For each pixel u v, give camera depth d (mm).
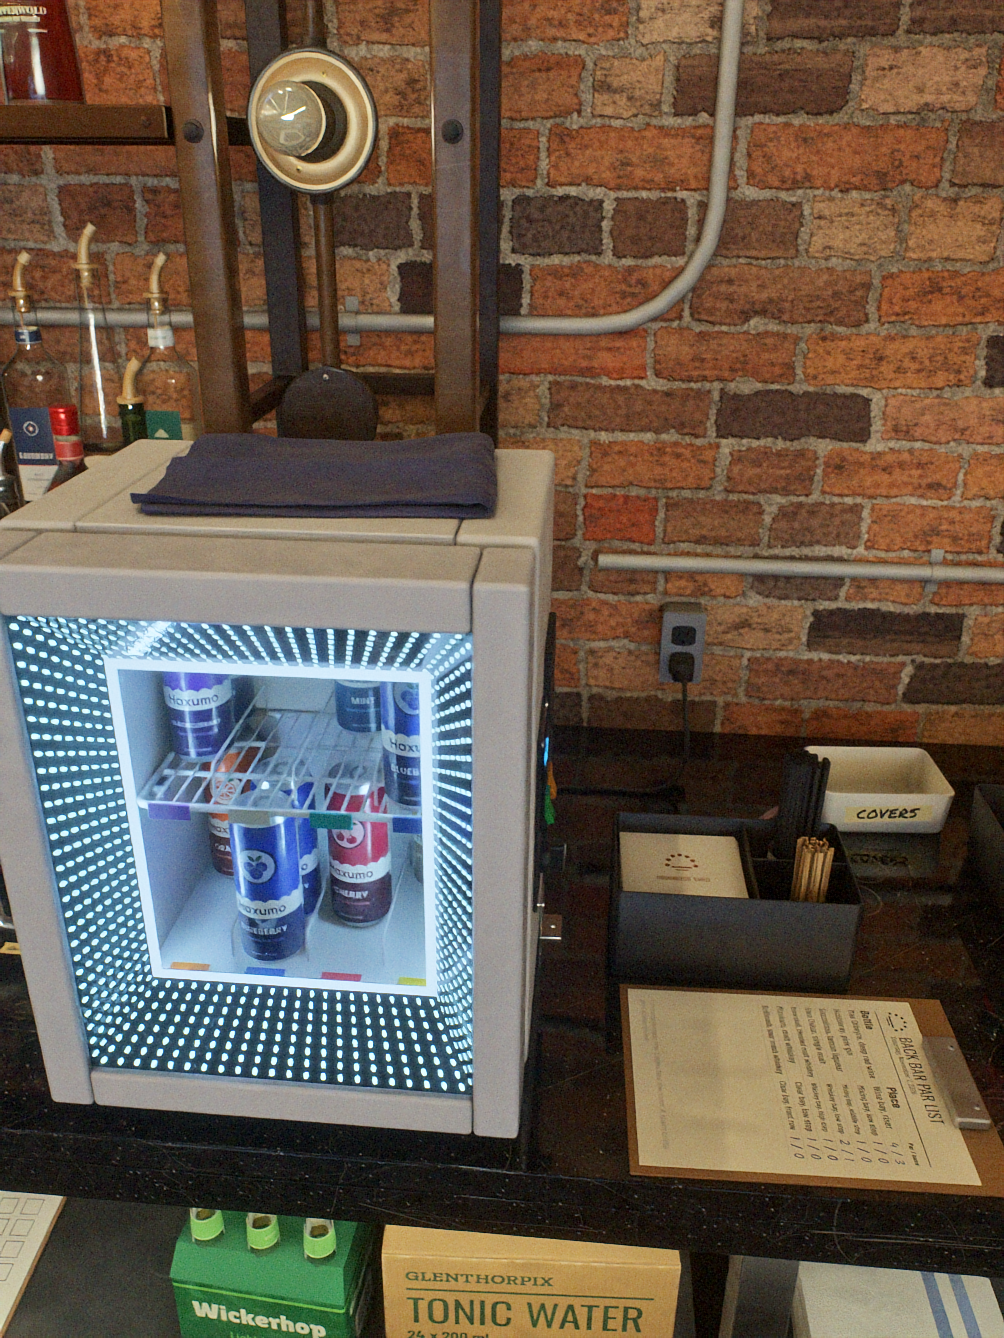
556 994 1084
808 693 1558
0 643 751
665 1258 1085
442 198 1028
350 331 1394
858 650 1524
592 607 1535
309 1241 1100
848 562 1460
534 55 1261
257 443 980
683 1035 1029
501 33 1217
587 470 1455
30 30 1067
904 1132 926
